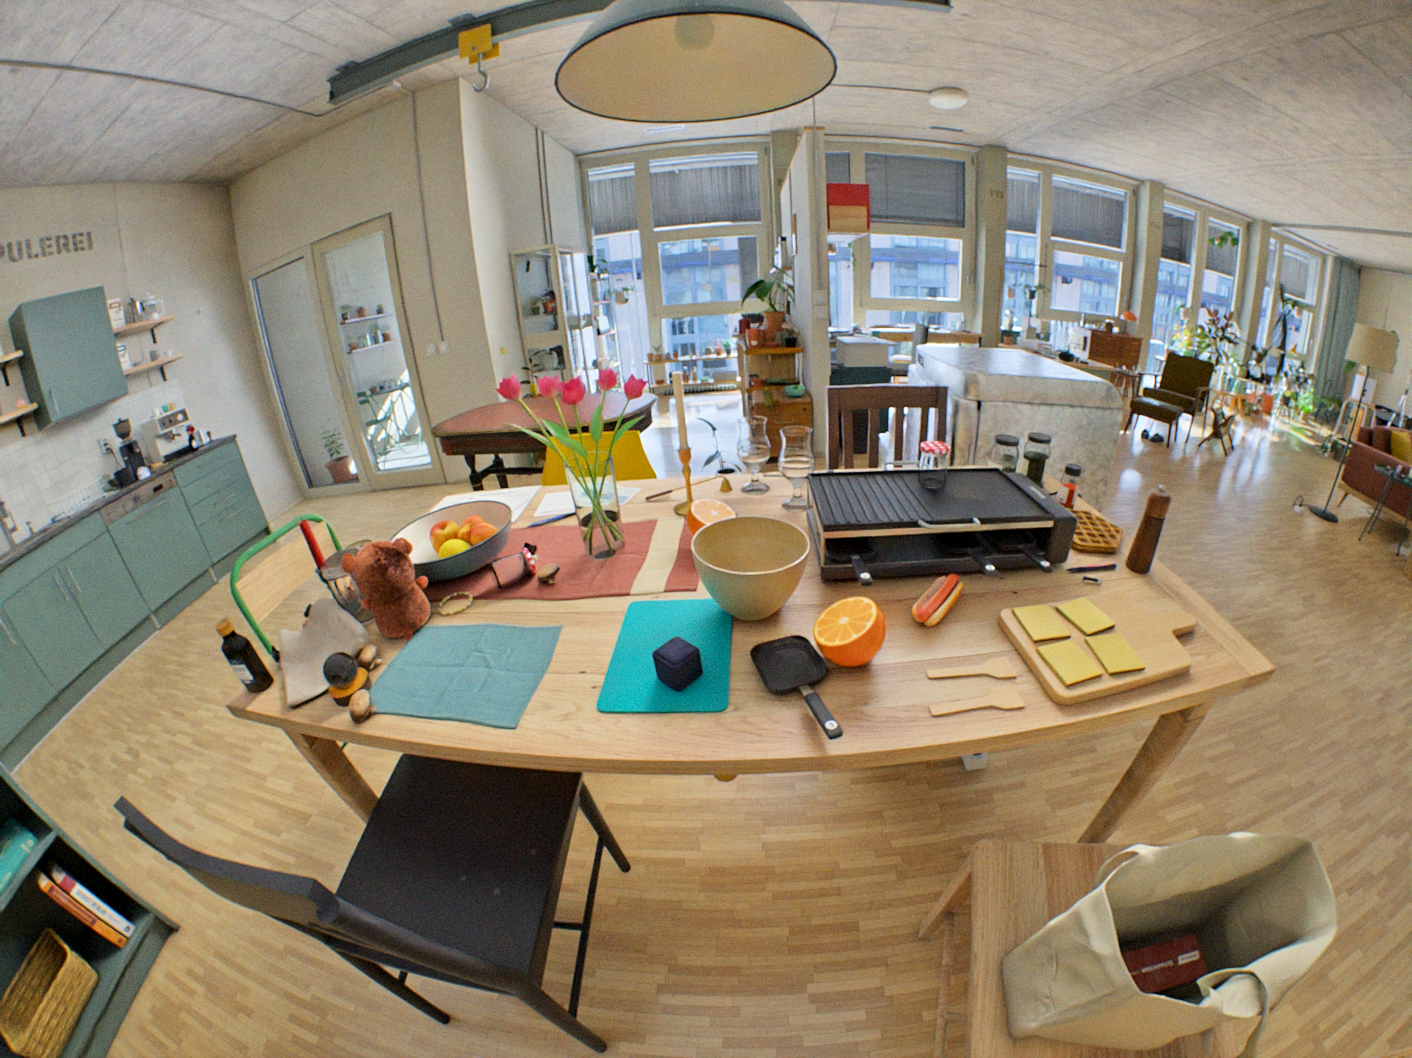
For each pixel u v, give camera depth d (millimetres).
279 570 957
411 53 1667
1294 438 4182
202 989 481
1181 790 1012
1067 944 346
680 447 1069
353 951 458
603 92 607
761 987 778
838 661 627
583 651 709
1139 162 3754
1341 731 959
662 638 728
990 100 3086
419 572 817
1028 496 852
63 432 1294
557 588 863
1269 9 832
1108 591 751
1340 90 1046
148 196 1546
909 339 4932
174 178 1677
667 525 1069
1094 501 1547
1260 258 4499
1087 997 290
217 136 1558
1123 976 257
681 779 1288
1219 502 2636
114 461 1705
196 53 832
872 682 627
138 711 1233
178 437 2096
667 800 1225
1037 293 5352
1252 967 239
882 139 4460
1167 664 554
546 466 1594
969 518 775
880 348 3572
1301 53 982
